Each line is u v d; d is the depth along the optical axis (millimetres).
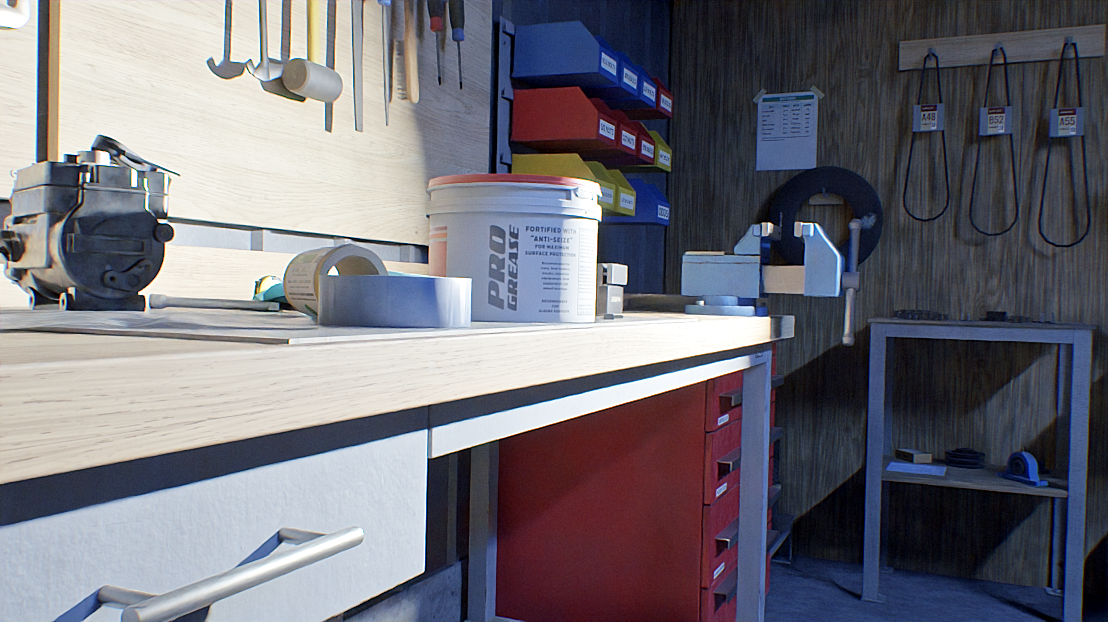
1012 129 3186
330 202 1705
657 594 2170
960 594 3077
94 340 515
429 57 2000
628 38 3226
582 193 954
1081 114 3048
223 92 1453
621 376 1110
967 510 3254
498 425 819
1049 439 3149
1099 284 3085
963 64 3228
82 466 385
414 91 1840
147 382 414
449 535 2213
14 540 402
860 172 3389
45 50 1216
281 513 560
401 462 678
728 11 3581
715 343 1359
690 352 1236
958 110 3254
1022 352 3180
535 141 2372
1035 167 3159
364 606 1906
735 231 3578
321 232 1684
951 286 3269
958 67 3253
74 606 430
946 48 3250
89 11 1229
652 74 3524
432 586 2125
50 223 841
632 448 2192
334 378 537
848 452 3415
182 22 1373
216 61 1438
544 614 2289
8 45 1127
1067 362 3110
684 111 3655
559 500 2270
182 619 490
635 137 2551
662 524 2164
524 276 930
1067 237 3122
